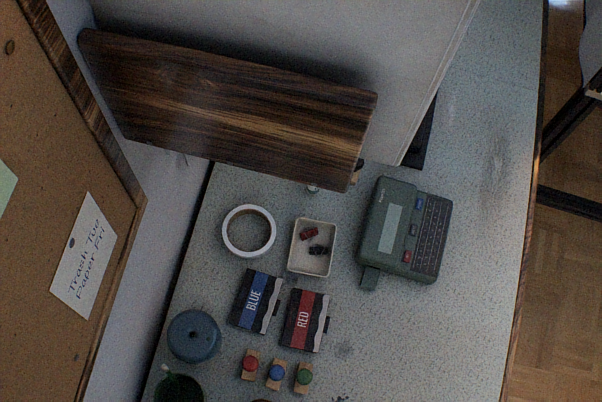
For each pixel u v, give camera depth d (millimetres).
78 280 574
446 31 399
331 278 1060
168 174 877
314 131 511
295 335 1006
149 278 913
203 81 479
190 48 499
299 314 1018
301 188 1117
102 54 476
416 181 1128
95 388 755
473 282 1064
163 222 917
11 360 458
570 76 2117
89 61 493
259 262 1067
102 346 748
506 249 1087
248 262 1066
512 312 1046
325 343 1021
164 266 994
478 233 1096
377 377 1003
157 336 1065
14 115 382
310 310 1021
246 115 516
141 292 884
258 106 495
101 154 560
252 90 473
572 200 1714
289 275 1060
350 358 1013
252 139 559
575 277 1851
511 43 1247
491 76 1215
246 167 626
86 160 527
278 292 1031
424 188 1124
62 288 537
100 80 522
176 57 460
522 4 1287
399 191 1058
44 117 426
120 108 568
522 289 1061
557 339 1780
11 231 416
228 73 459
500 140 1164
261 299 1025
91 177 549
